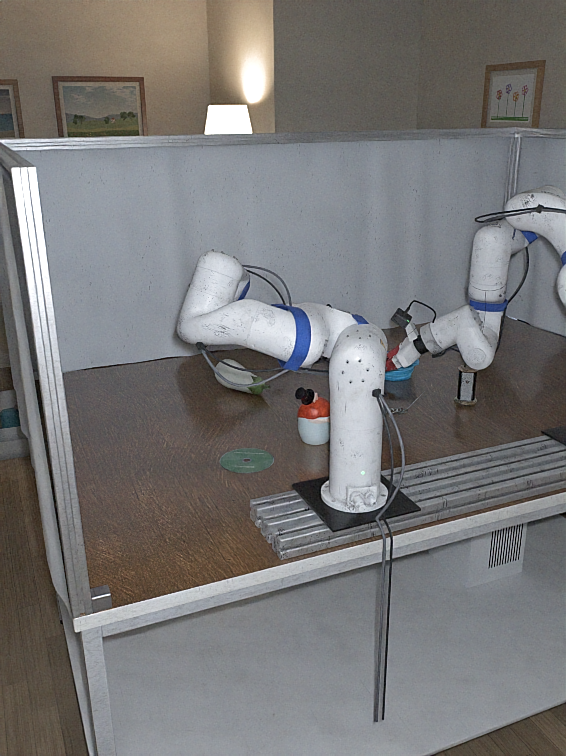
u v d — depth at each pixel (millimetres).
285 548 1234
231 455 1605
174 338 2244
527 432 1707
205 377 2084
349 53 3896
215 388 2000
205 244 2188
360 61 3936
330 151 2243
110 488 1473
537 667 1846
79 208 2012
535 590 2141
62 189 1979
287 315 1231
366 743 1630
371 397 1225
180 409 1861
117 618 1124
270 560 1231
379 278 2460
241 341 1239
